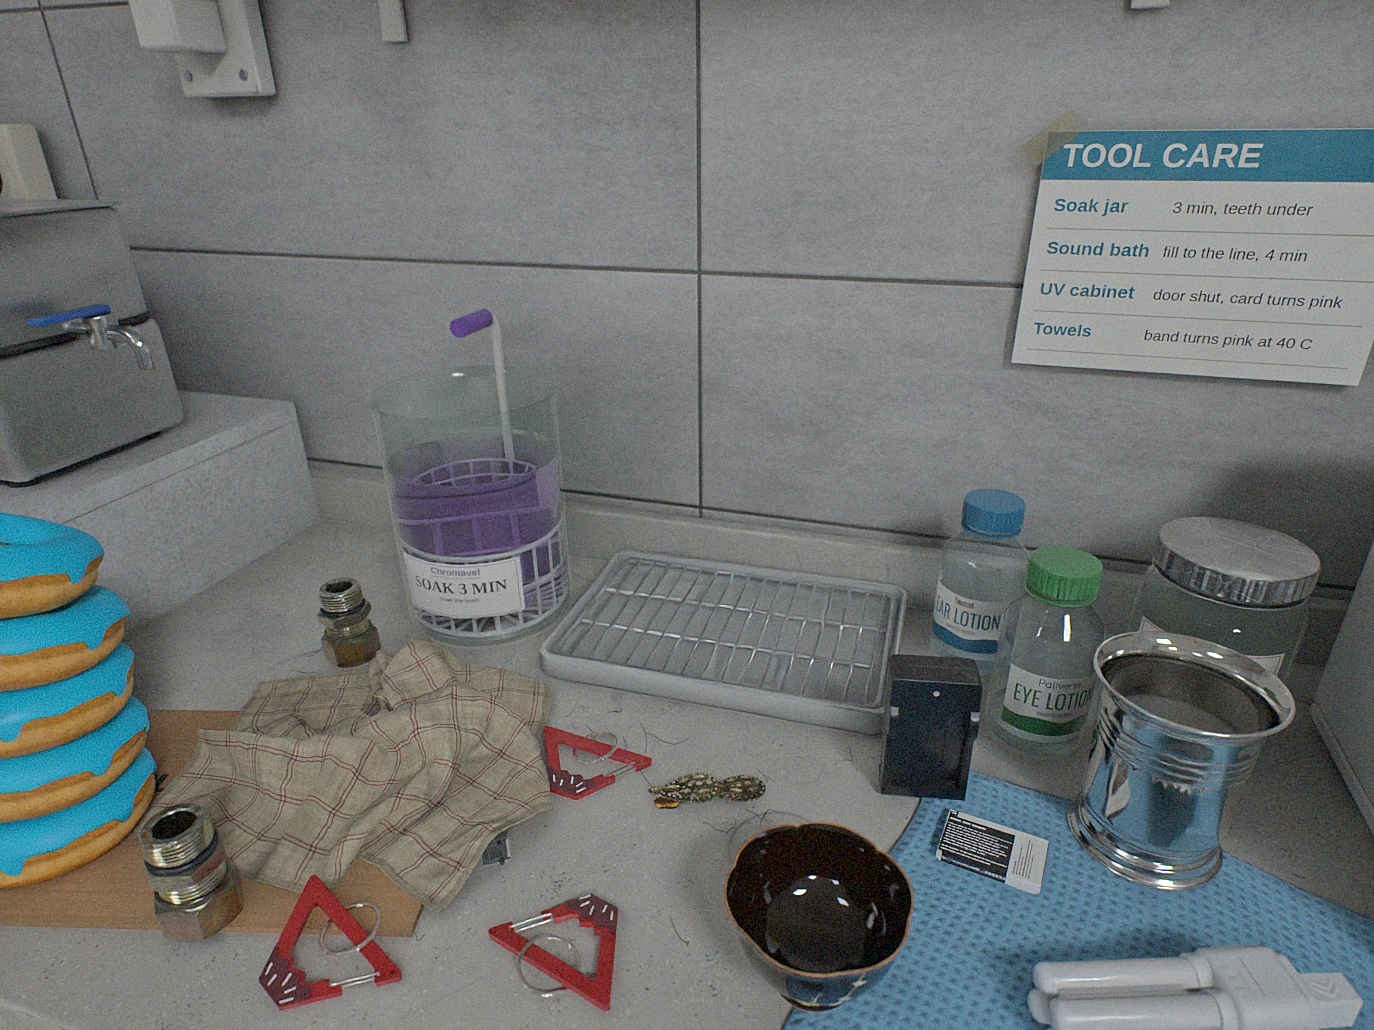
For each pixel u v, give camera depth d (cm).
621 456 74.4
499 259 70.1
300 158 71.9
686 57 59.2
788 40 56.8
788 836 40.8
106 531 64.2
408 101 66.8
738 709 57.2
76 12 72.7
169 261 80.9
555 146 64.7
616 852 46.7
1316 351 54.0
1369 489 57.2
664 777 52.0
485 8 62.0
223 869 42.1
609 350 70.4
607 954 40.3
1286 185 50.9
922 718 47.7
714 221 63.3
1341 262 51.7
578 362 71.8
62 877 45.1
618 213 65.3
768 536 70.9
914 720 47.7
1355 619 50.6
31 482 62.8
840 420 66.8
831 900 40.8
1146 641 46.2
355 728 54.0
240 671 62.6
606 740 55.1
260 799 49.5
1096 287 56.4
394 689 55.4
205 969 40.6
